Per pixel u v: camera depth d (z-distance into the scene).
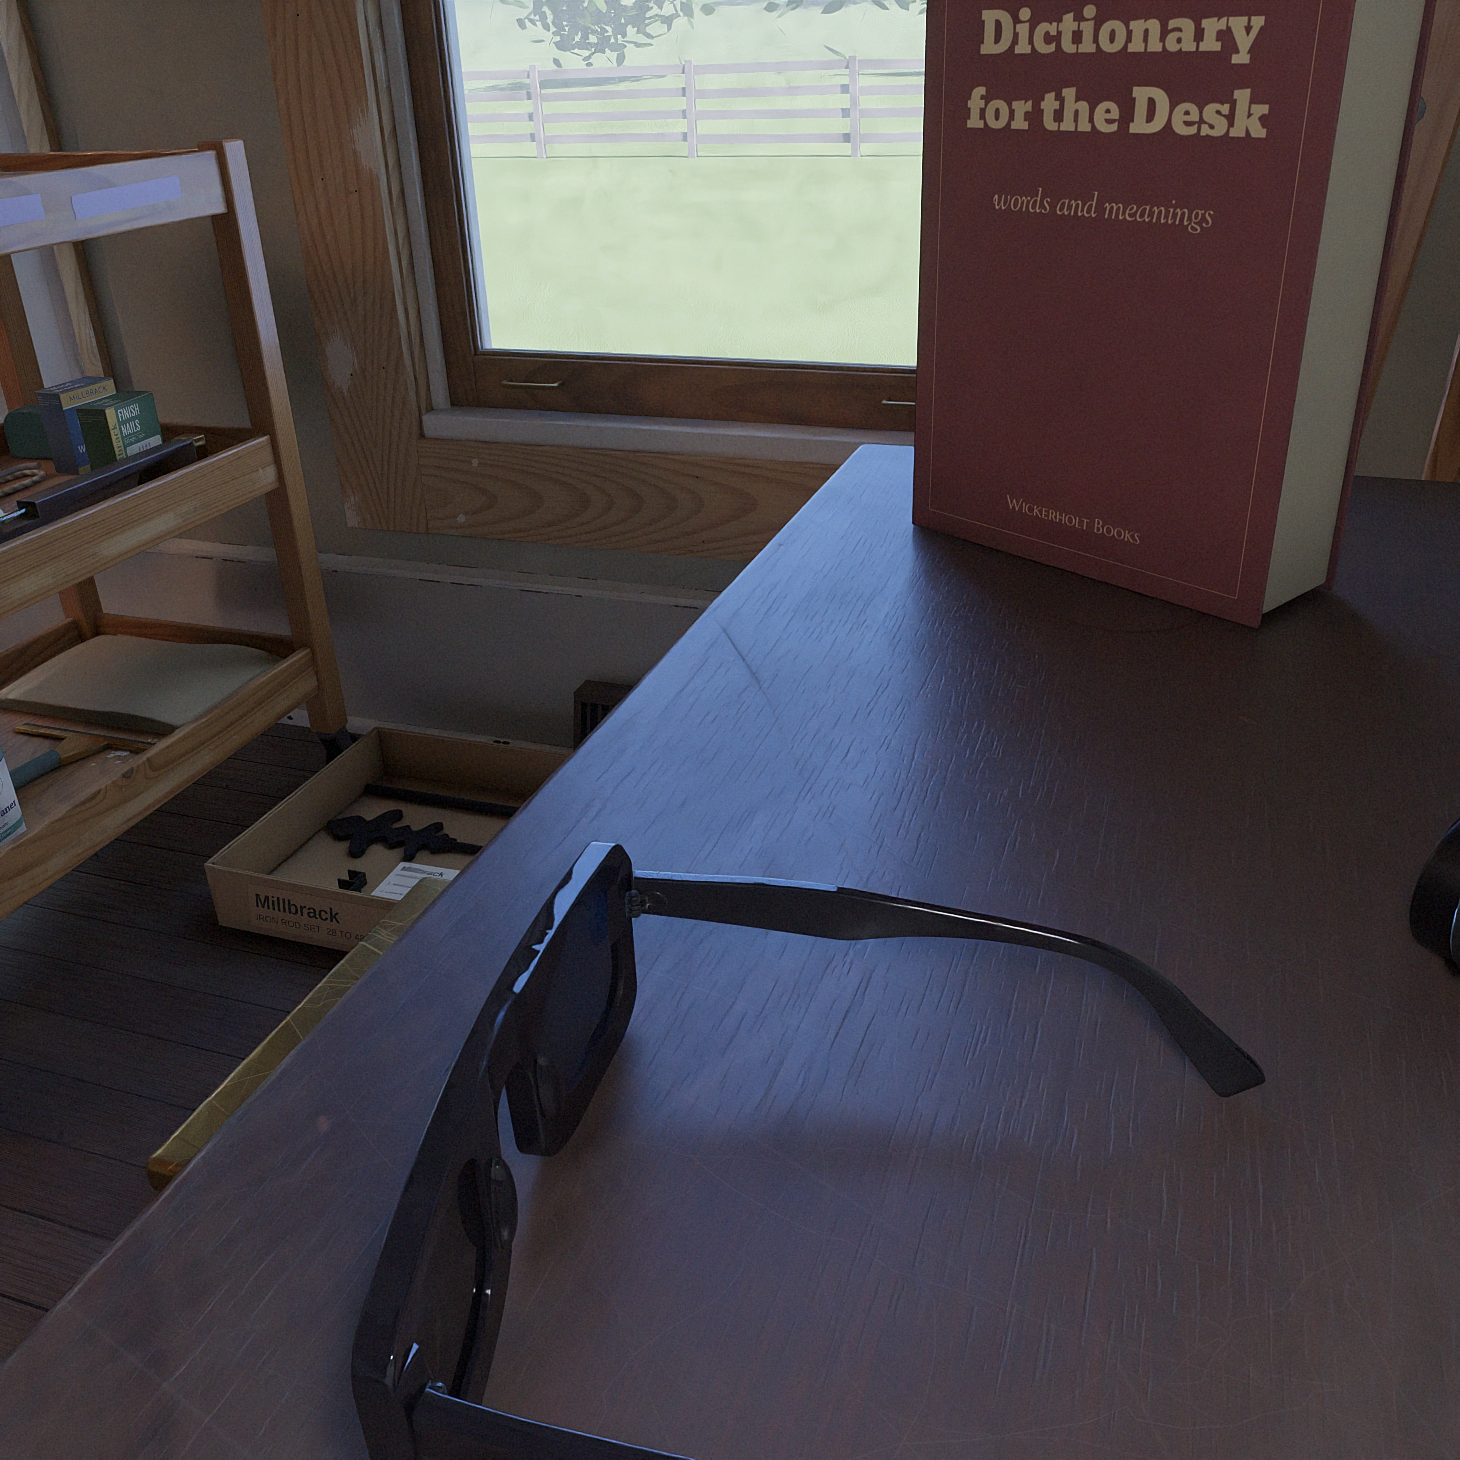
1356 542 0.583
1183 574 0.516
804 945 0.336
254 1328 0.238
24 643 1.898
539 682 2.001
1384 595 0.528
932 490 0.602
